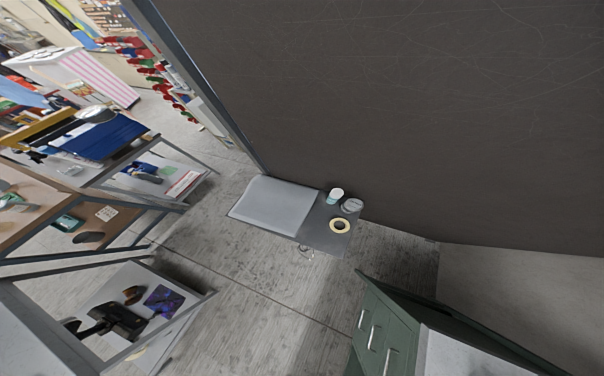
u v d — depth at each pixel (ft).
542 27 0.476
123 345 3.372
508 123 0.772
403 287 3.990
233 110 1.436
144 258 4.786
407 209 2.520
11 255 5.323
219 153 7.220
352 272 4.257
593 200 1.070
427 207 2.163
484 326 2.657
